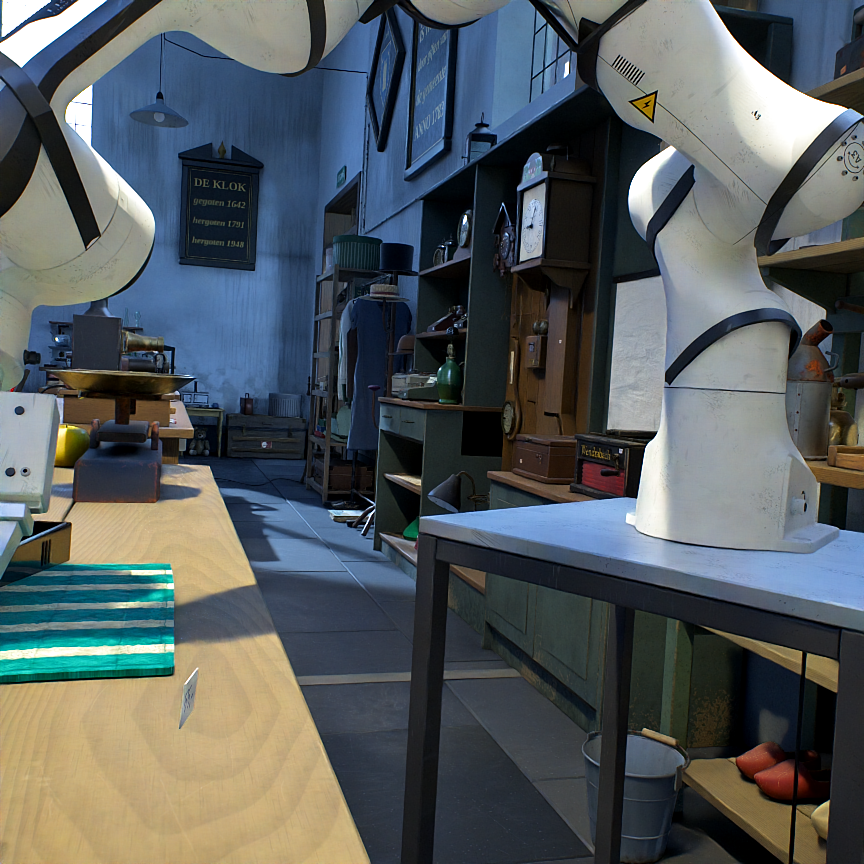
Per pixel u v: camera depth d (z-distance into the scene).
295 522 5.704
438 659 0.905
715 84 0.776
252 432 9.606
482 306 4.078
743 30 2.422
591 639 2.422
